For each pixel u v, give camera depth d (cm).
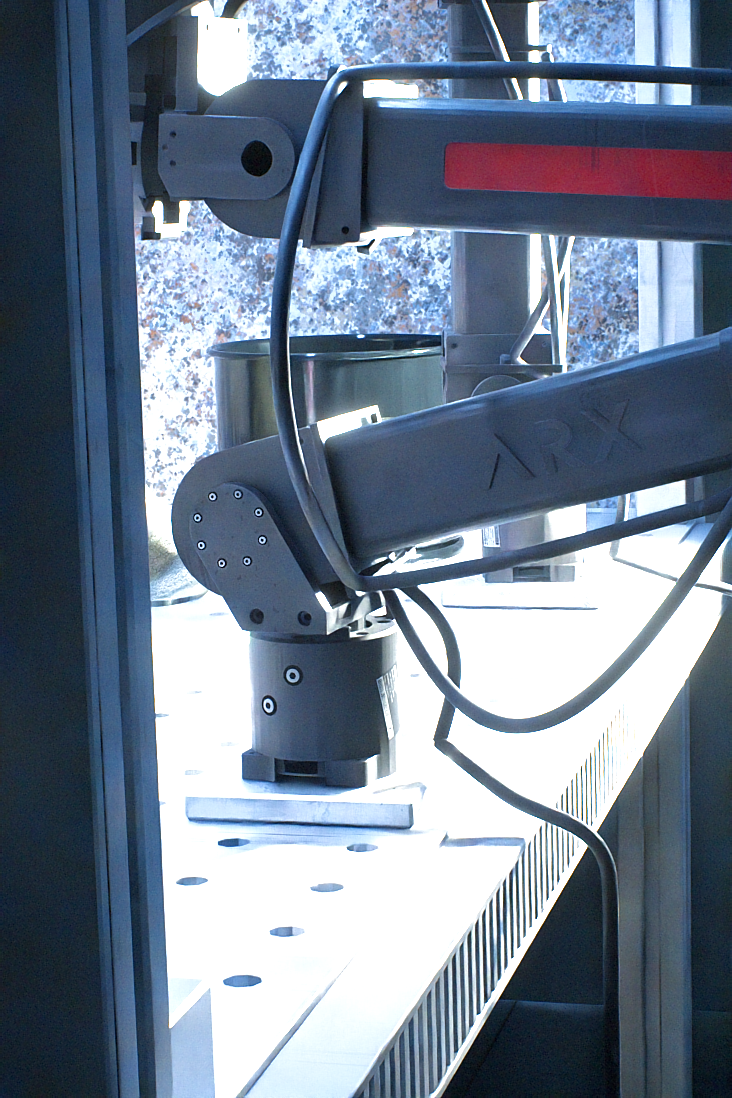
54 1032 58.7
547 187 89.8
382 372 153.0
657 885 177.7
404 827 94.5
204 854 91.9
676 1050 178.2
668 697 135.4
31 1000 58.7
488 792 100.9
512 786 101.7
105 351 58.9
